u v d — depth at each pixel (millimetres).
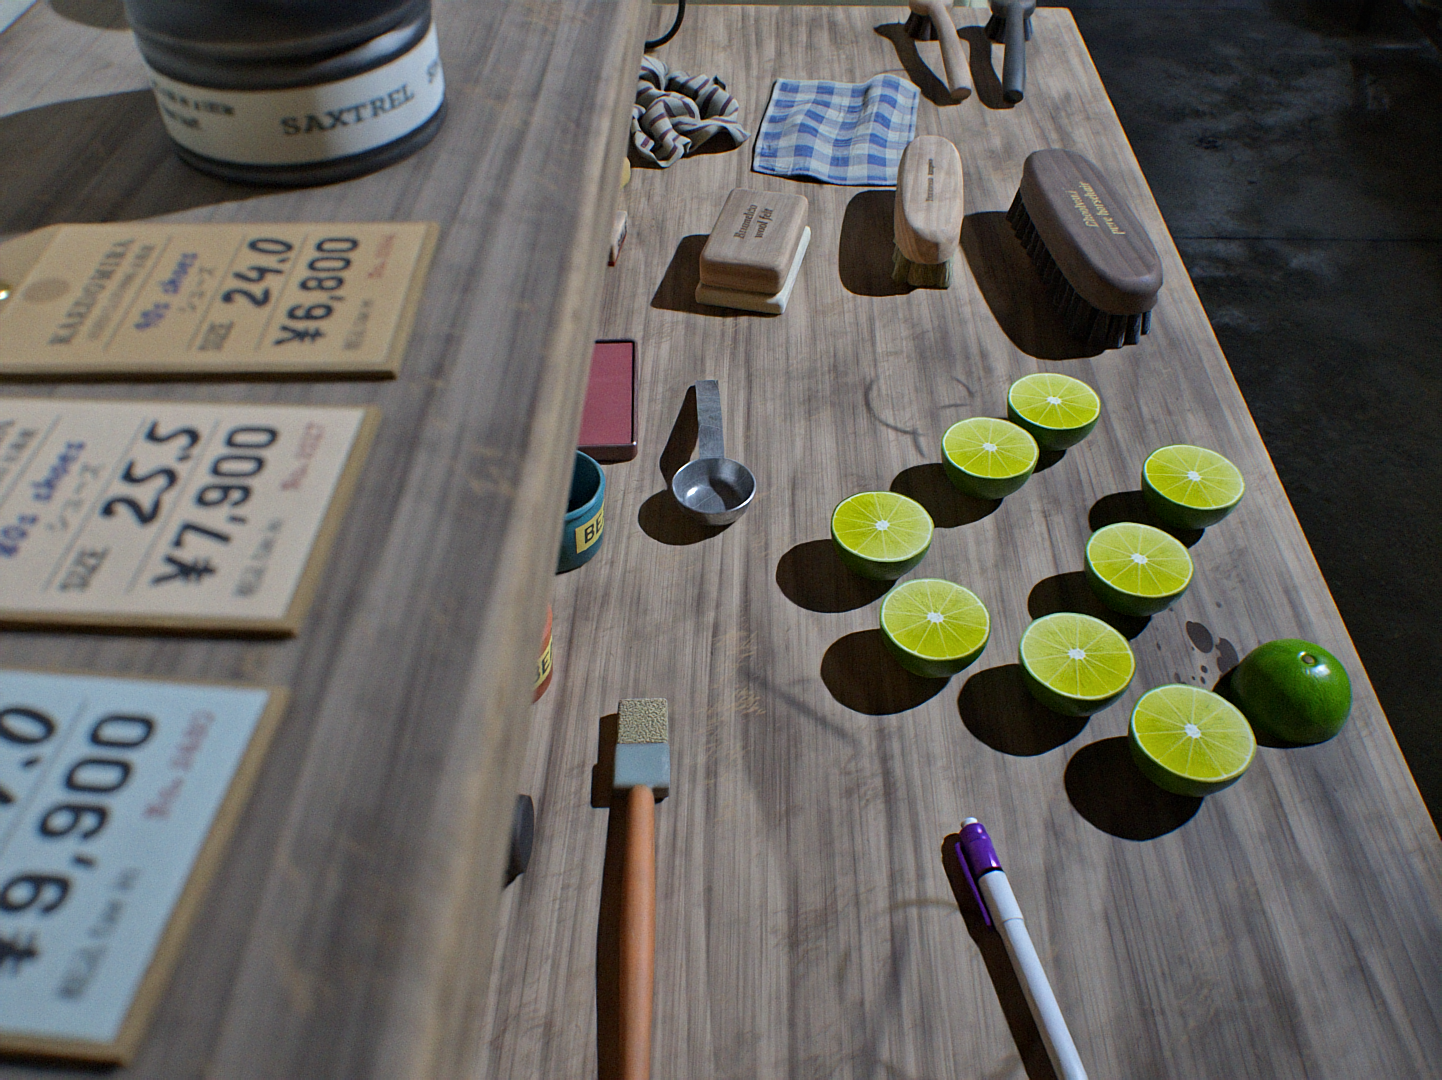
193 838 148
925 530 594
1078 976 462
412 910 144
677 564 617
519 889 489
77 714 162
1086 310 742
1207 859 497
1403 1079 434
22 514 189
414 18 264
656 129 909
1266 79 2986
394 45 258
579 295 239
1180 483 618
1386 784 523
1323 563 1815
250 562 181
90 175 270
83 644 173
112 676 166
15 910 141
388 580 182
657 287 796
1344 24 3220
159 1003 136
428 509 193
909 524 597
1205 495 611
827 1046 443
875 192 883
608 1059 440
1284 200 2571
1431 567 1808
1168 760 498
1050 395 669
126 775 155
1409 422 2048
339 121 259
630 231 845
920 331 760
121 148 279
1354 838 504
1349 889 487
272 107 253
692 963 466
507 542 188
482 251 247
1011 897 473
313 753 160
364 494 196
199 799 152
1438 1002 454
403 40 260
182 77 252
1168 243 832
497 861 167
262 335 222
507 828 174
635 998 444
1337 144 2747
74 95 298
